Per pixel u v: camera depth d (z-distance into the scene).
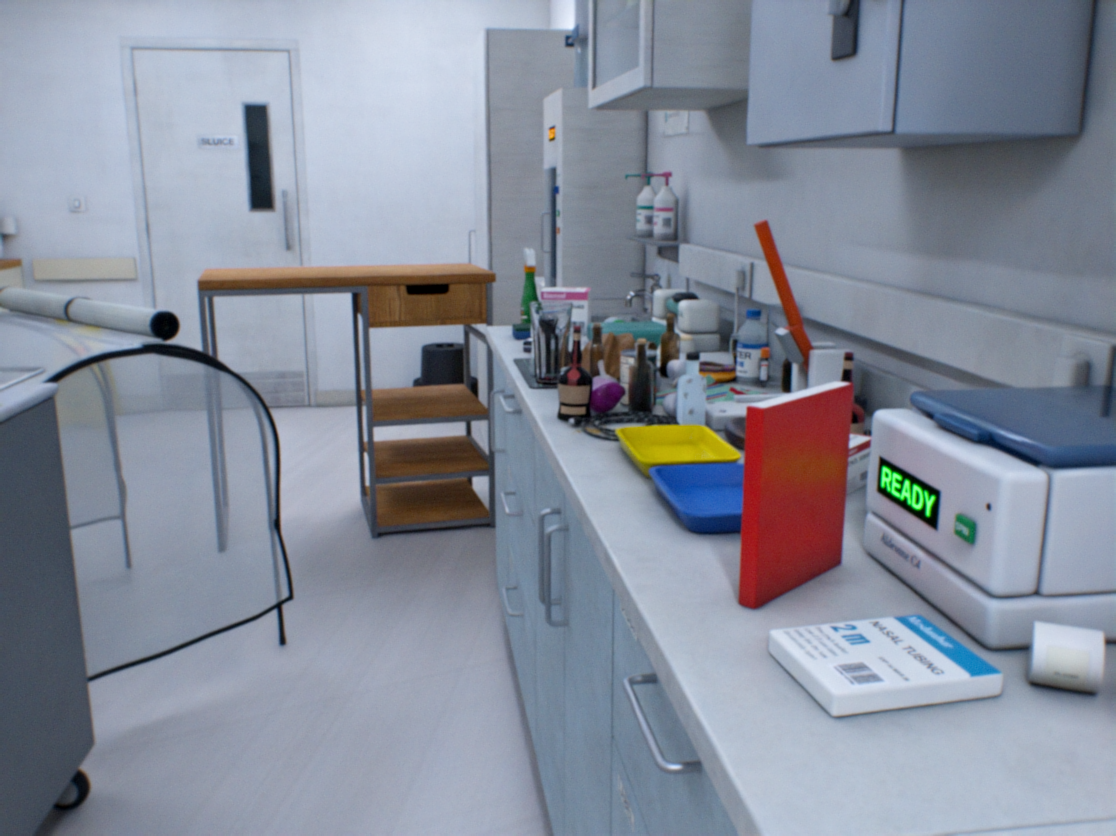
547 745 1.954
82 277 5.721
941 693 0.802
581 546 1.462
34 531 1.926
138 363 2.488
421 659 2.858
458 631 3.036
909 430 1.023
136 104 5.598
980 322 1.409
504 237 4.521
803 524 1.027
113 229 5.711
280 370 6.030
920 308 1.574
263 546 2.833
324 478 4.616
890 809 0.672
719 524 1.190
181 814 2.158
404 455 4.024
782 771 0.716
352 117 5.756
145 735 2.467
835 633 0.883
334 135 5.764
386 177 5.854
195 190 5.741
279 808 2.178
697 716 0.795
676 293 2.580
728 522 1.191
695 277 2.813
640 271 3.625
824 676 0.806
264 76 5.659
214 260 5.839
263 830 2.104
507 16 5.751
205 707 2.599
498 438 2.872
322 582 3.412
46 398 1.992
